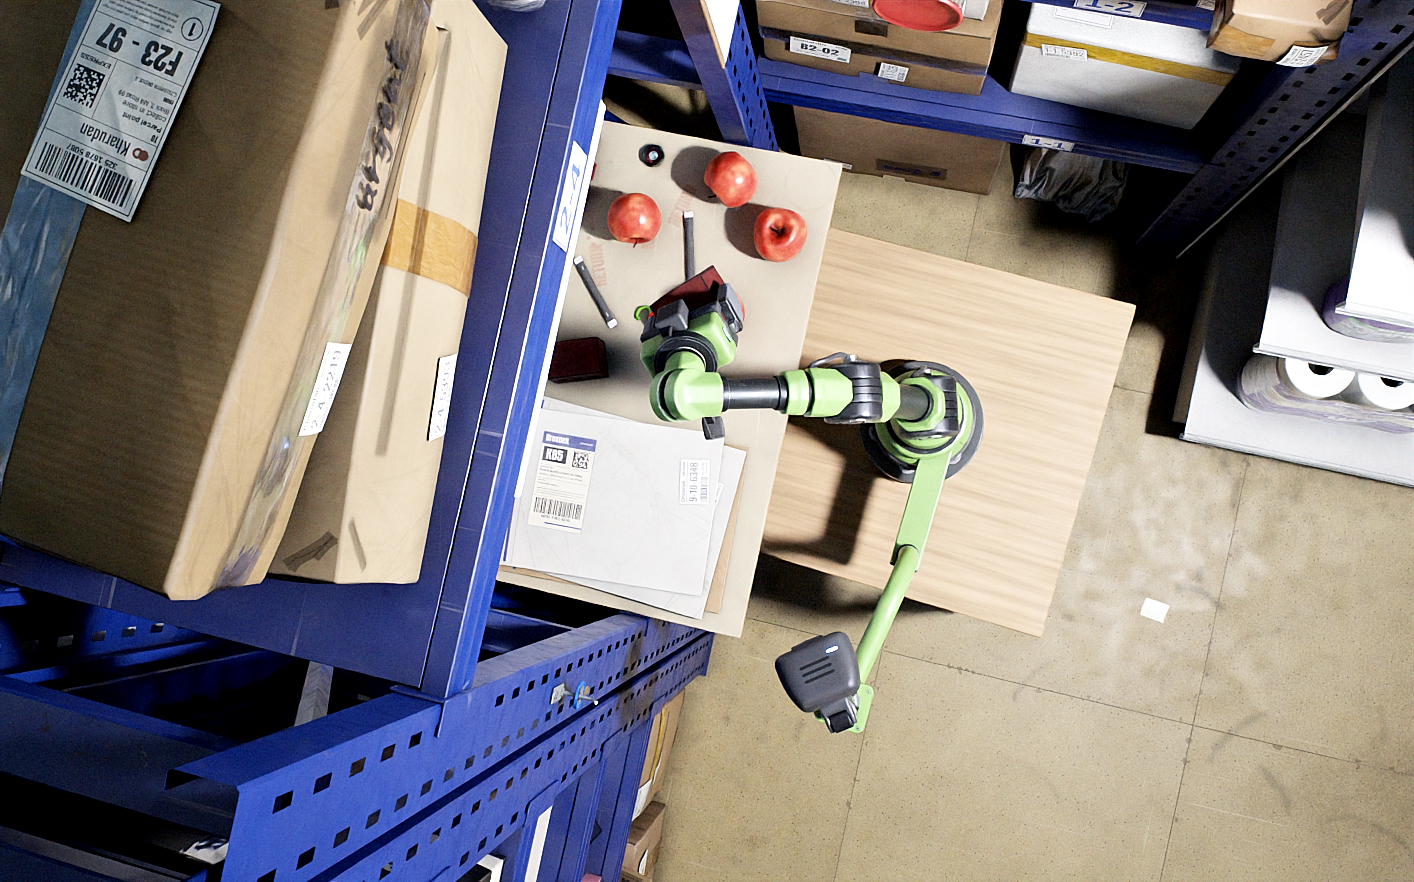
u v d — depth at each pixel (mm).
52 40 702
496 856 1284
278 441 733
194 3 689
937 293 1919
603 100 2705
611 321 1791
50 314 692
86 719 768
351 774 1447
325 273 725
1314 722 2443
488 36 921
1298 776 2441
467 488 954
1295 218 1962
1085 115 1952
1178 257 2496
